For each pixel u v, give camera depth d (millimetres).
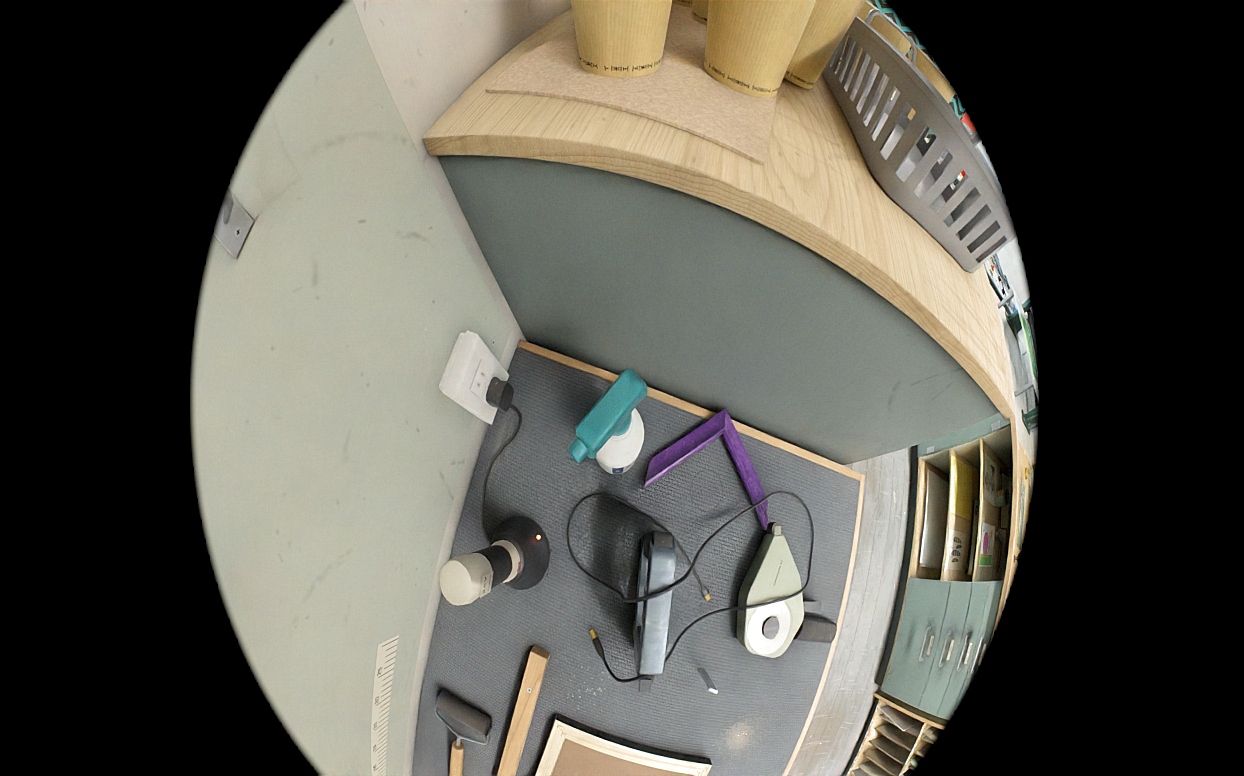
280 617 106
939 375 189
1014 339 580
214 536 50
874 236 156
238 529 77
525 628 404
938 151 100
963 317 144
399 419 255
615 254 275
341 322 162
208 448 53
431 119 190
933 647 662
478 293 343
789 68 201
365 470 216
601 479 464
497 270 369
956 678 401
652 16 145
